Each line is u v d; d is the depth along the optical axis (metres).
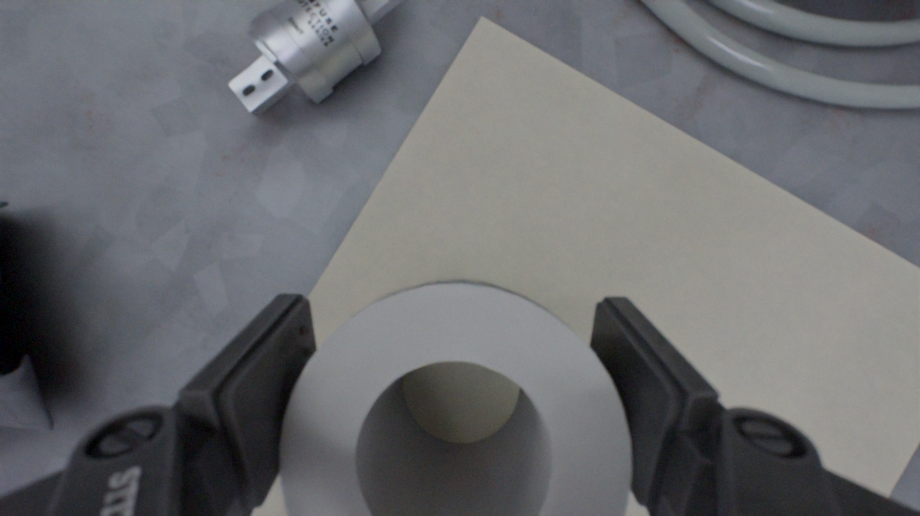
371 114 0.140
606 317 0.093
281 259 0.139
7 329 0.140
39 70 0.144
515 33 0.139
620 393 0.084
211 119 0.141
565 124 0.137
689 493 0.063
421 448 0.120
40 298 0.140
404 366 0.080
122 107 0.142
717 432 0.062
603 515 0.078
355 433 0.080
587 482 0.078
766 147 0.135
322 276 0.137
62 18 0.144
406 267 0.136
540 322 0.080
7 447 0.139
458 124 0.138
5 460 0.139
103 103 0.143
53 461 0.138
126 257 0.140
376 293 0.136
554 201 0.136
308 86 0.121
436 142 0.138
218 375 0.065
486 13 0.140
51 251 0.141
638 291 0.134
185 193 0.140
